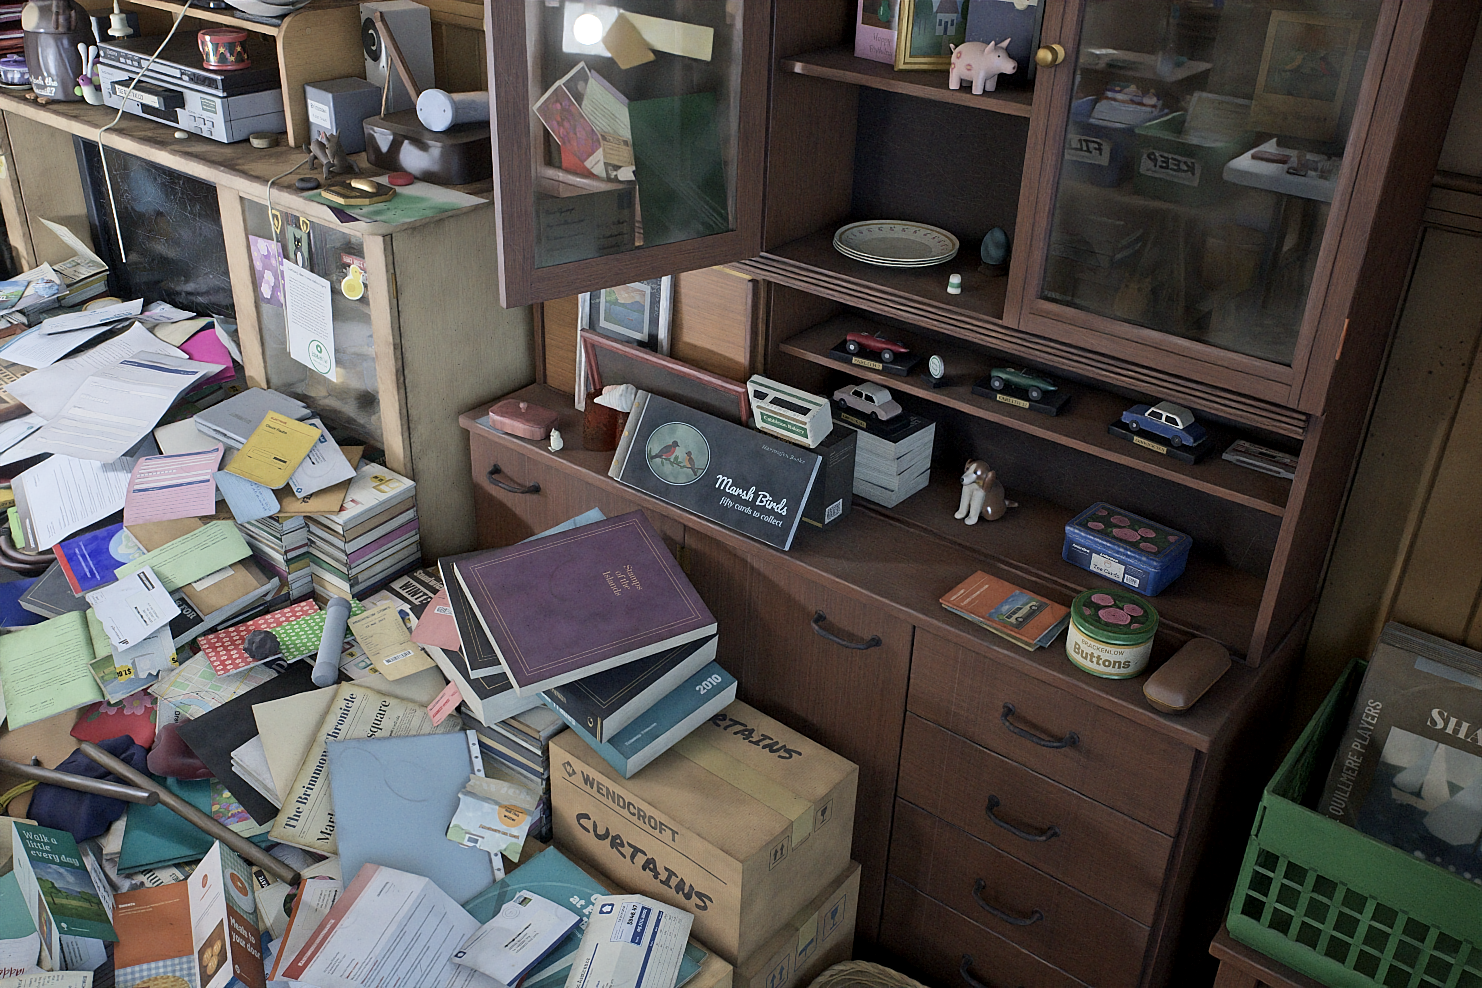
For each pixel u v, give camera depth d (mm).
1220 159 1822
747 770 1980
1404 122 1448
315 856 2049
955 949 2114
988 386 2020
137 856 2009
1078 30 1621
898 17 1861
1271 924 1786
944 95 1796
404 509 2400
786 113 1997
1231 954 1761
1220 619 1903
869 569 1988
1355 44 1554
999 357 2150
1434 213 1694
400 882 1864
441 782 2063
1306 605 1942
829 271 2003
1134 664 1763
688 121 1921
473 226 2386
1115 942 1902
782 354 2202
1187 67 1805
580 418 2401
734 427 2080
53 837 1903
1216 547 2033
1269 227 1814
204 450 2436
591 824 2030
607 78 2386
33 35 2731
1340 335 1552
